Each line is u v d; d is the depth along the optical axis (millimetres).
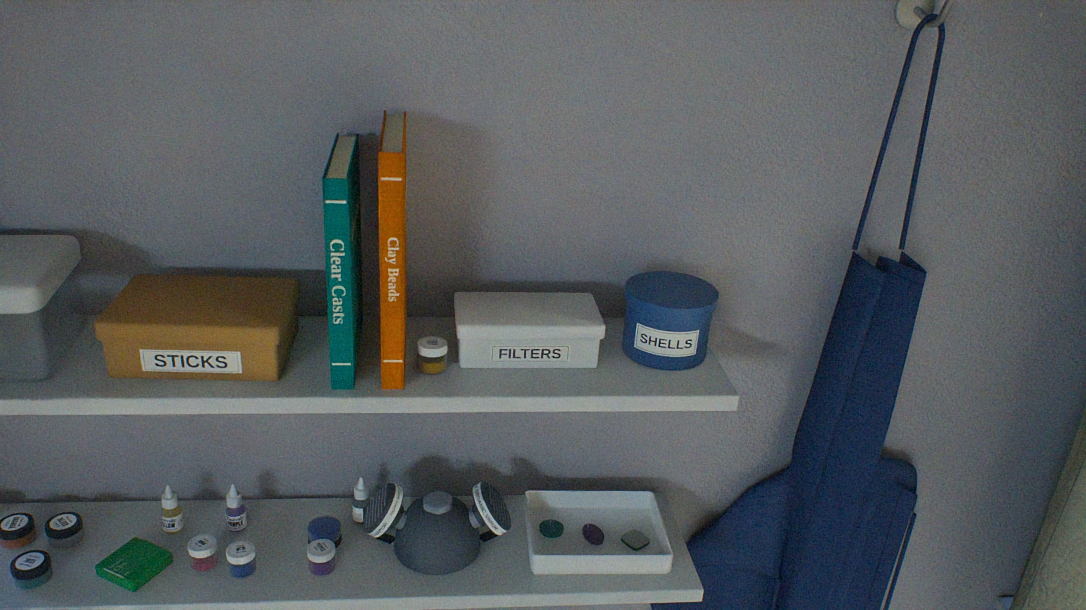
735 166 995
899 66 963
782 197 1017
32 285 815
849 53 952
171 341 850
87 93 898
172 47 886
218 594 965
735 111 968
